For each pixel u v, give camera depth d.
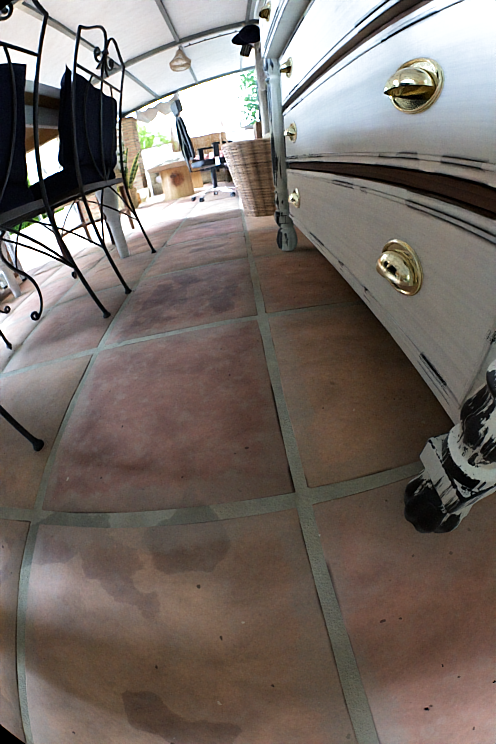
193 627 0.191
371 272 0.352
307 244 0.994
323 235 0.526
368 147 0.261
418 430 0.366
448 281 0.205
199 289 0.746
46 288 1.034
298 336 0.546
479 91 0.097
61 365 0.528
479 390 0.155
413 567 0.232
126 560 0.240
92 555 0.236
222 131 4.974
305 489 0.317
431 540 0.251
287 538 0.271
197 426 0.392
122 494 0.306
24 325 0.739
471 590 0.198
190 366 0.496
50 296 0.922
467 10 0.055
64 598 0.185
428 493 0.224
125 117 3.654
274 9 0.265
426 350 0.261
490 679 0.113
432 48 0.105
